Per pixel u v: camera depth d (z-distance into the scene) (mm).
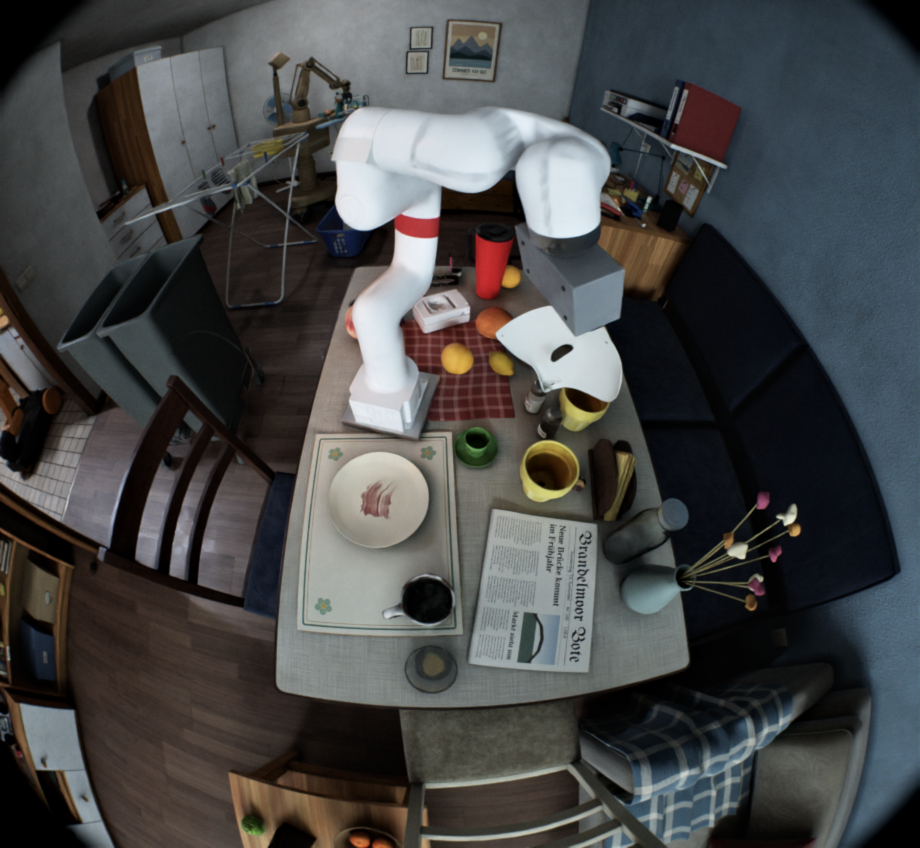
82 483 1201
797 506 819
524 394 818
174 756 614
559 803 755
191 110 1758
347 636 510
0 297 527
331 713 920
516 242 2601
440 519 640
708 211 1319
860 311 629
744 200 1061
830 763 242
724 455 1135
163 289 790
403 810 499
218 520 1266
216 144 2379
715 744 474
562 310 389
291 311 1997
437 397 794
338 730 885
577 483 682
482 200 2755
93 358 762
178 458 1393
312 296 2084
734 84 819
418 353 863
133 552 440
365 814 475
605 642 531
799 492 819
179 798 473
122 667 773
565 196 267
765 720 482
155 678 808
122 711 638
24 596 562
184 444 1439
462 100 2793
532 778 827
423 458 706
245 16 1378
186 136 1878
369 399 666
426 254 553
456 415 772
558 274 343
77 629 769
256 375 1612
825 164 582
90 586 926
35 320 832
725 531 968
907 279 414
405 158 294
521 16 1917
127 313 834
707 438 1171
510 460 723
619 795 496
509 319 886
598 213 298
